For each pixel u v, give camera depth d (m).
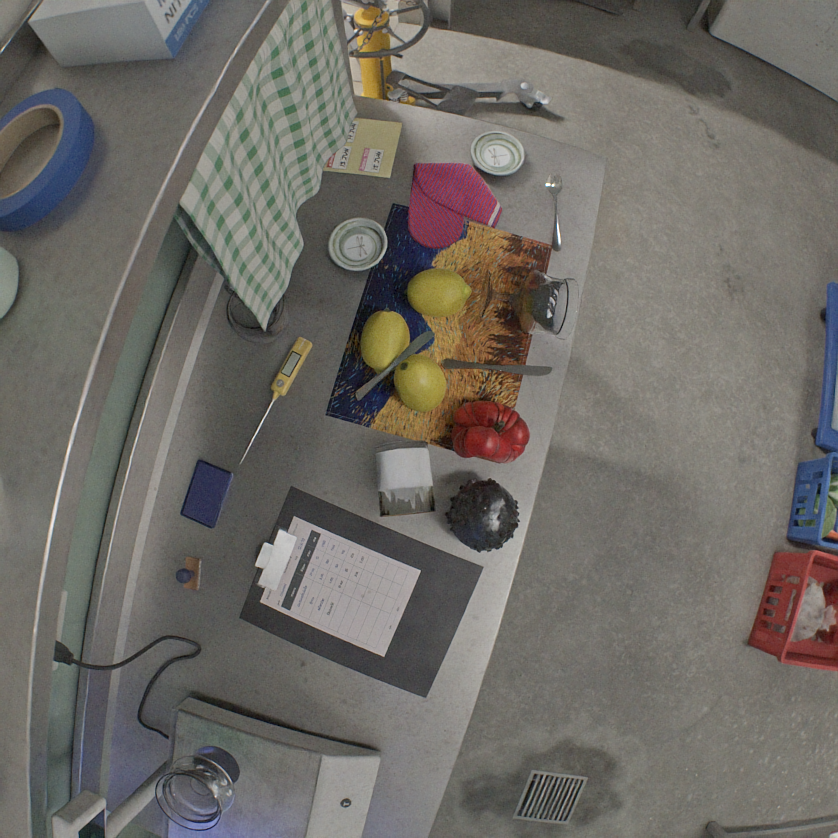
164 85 0.350
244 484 0.918
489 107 1.950
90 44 0.329
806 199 1.925
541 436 0.930
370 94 1.769
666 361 1.821
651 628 1.703
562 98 1.961
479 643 0.885
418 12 1.931
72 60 0.348
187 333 0.912
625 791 1.620
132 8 0.291
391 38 2.000
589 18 2.034
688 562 1.732
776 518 1.750
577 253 0.974
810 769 1.605
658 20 2.046
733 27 1.885
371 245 0.963
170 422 0.924
